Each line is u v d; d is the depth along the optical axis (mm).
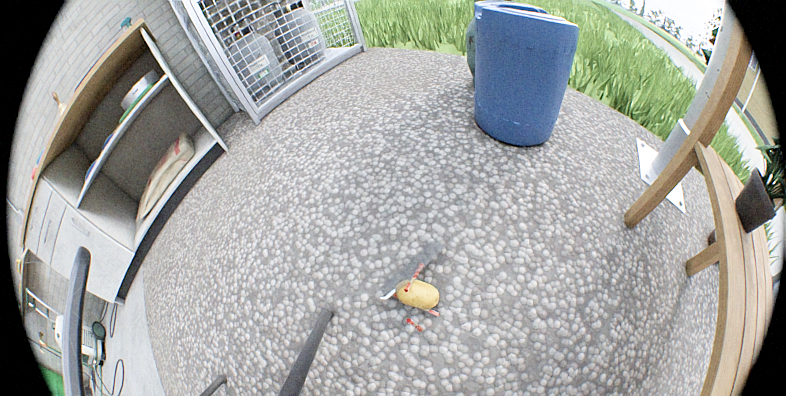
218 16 783
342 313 435
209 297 507
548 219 452
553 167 523
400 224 525
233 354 403
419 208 538
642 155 461
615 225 392
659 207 362
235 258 567
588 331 298
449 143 639
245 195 712
